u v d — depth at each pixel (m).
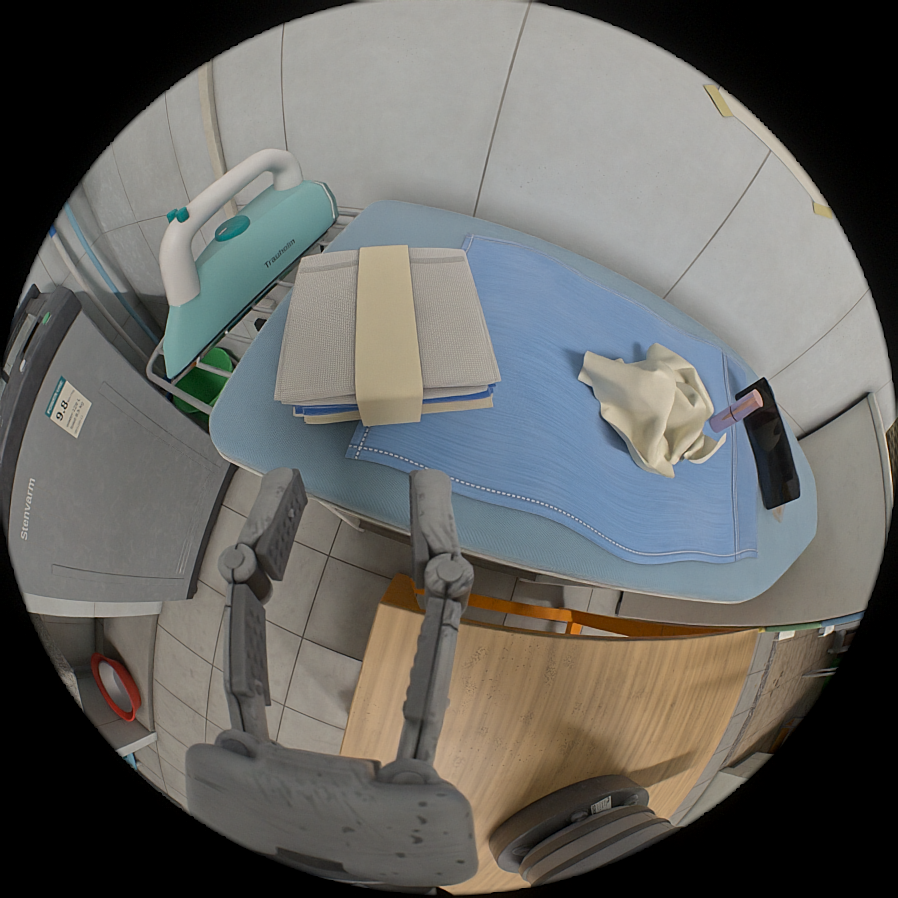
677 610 0.698
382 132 0.269
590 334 0.301
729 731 0.727
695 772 0.171
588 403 0.271
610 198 0.280
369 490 0.224
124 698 0.478
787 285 0.218
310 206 0.281
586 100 0.167
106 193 0.244
